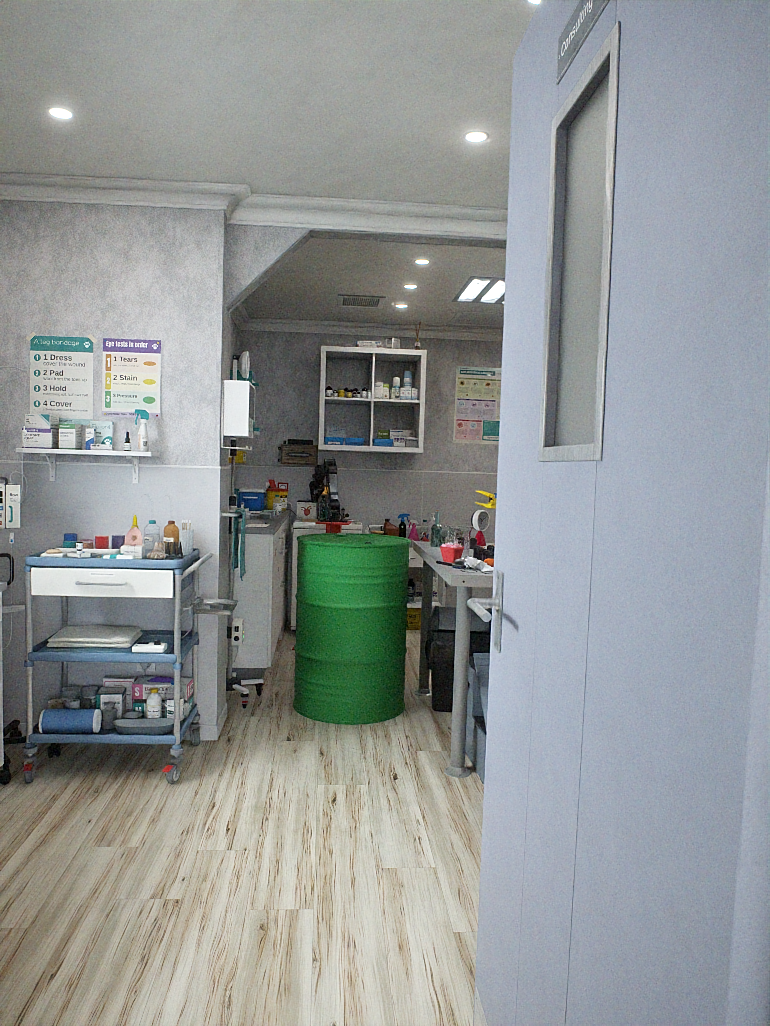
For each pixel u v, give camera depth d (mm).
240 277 3286
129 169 2926
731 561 588
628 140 813
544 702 1073
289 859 2328
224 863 2291
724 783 587
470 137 2550
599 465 881
